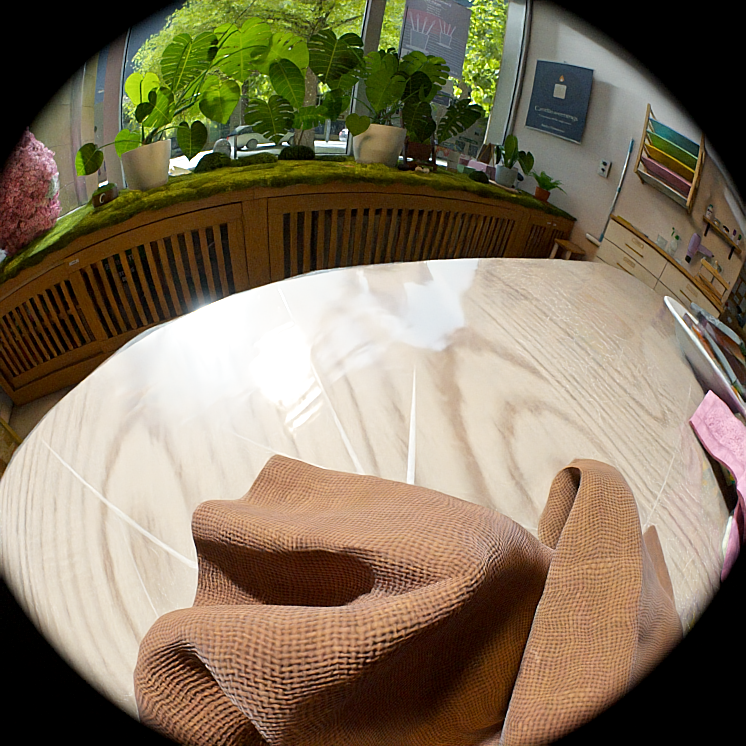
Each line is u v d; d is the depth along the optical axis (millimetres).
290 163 1062
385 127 1030
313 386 101
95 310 767
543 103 1301
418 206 1143
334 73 862
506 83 1467
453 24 840
